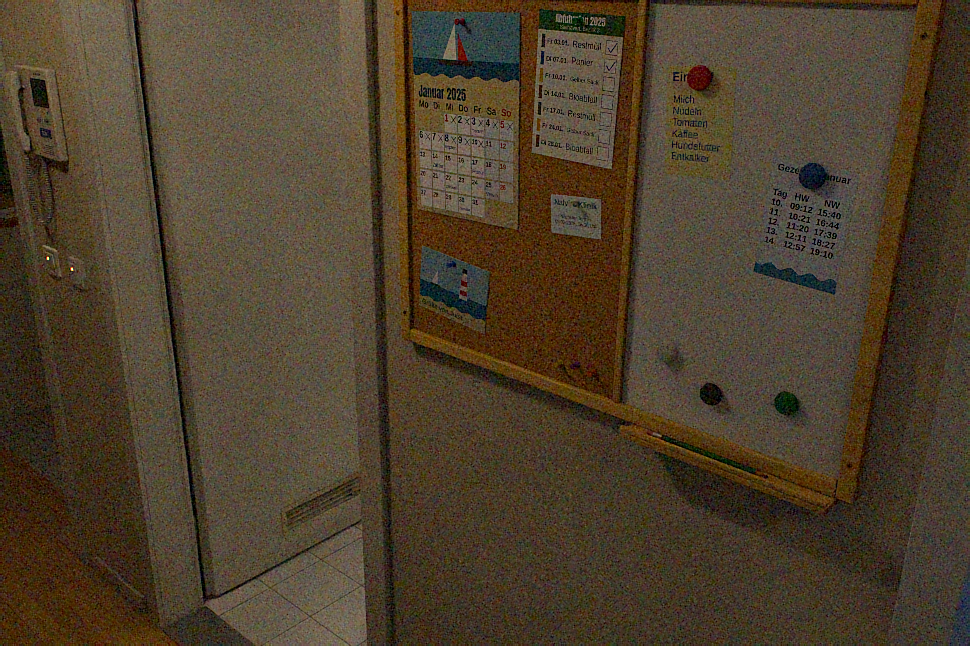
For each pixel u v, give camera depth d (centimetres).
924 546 102.5
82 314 248.4
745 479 112.3
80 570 291.6
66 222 239.9
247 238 254.6
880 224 97.0
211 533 270.6
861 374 101.9
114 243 225.5
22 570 291.3
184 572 266.5
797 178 101.8
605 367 127.4
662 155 112.7
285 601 278.3
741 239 108.4
